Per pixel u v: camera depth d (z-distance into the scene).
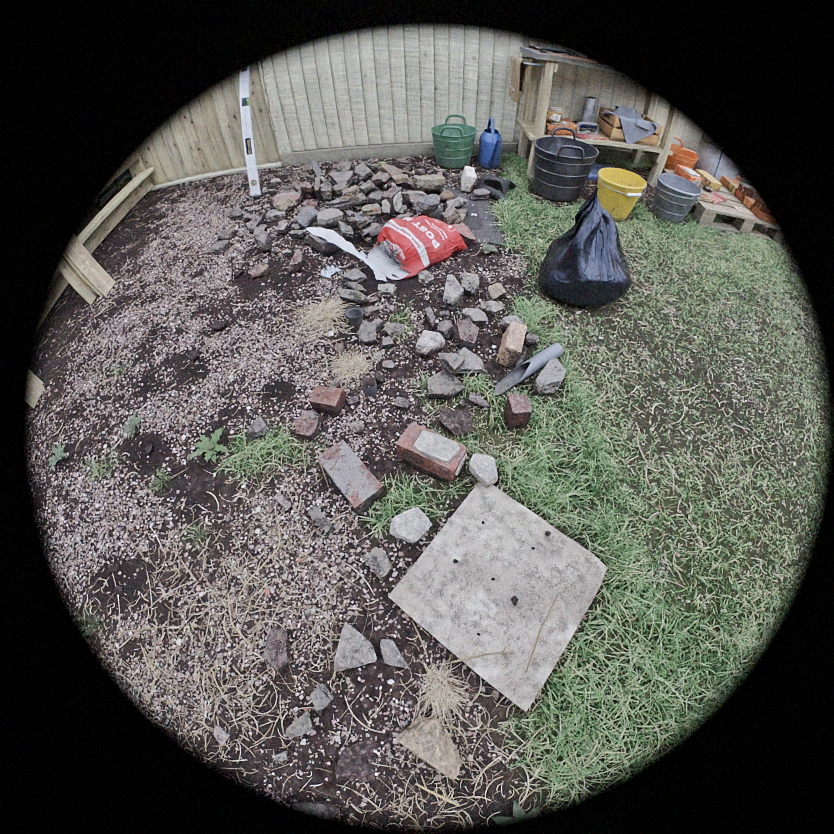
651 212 2.006
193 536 0.977
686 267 1.699
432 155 2.486
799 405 1.215
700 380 1.275
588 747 0.704
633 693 0.766
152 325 1.519
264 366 1.350
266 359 1.376
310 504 1.052
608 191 1.810
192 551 0.972
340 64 1.938
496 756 0.711
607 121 2.133
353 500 0.987
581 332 1.412
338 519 1.025
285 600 0.905
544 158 1.868
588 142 2.032
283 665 0.795
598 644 0.828
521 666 0.781
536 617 0.838
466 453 1.134
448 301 1.459
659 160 2.081
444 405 1.238
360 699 0.781
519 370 1.300
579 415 1.204
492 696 0.781
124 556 0.958
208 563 0.956
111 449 1.154
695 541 0.962
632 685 0.747
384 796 0.666
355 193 1.953
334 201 1.937
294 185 2.267
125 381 1.334
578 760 0.678
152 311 1.579
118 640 0.826
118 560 0.951
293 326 1.468
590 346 1.382
